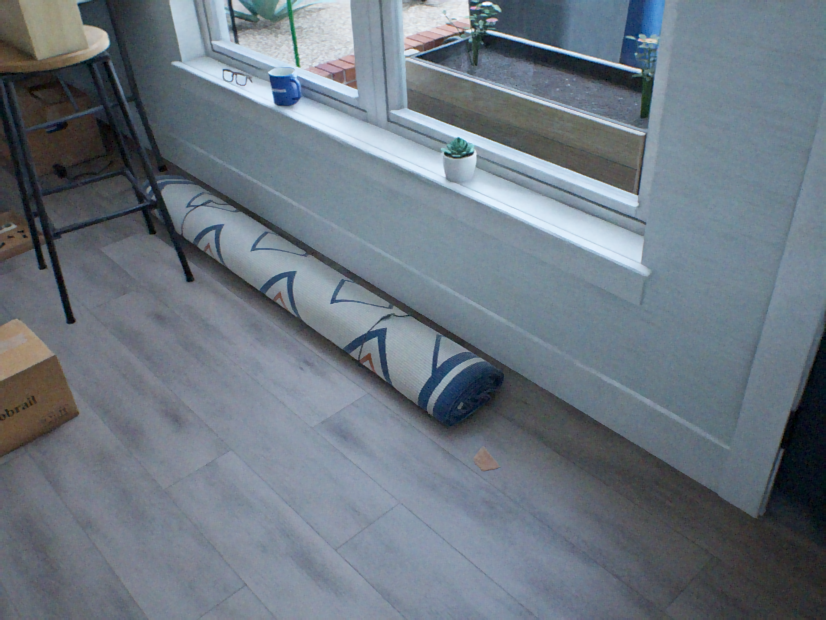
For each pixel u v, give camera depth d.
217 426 1.958
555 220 1.774
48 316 2.374
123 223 2.825
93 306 2.407
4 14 2.038
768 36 1.232
